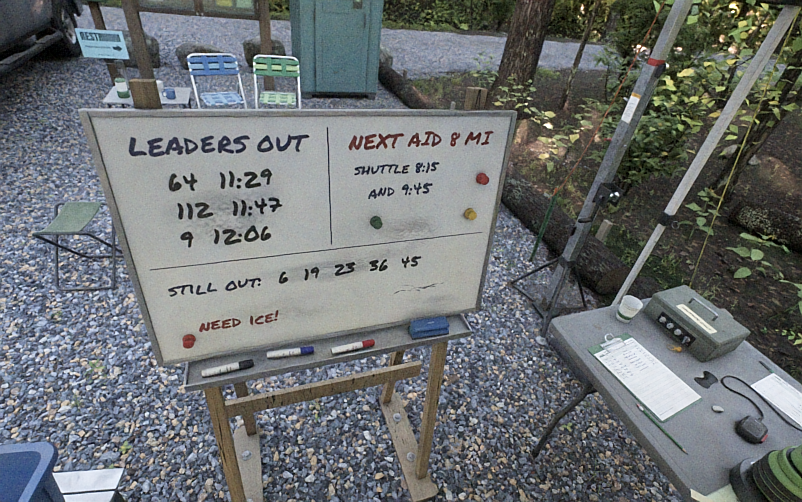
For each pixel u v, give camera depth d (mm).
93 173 3485
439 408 2039
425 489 1695
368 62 5728
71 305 2297
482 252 1201
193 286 944
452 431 1946
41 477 962
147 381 1971
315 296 1074
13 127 4023
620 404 1291
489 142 1031
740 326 1507
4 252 2587
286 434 1846
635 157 3819
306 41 5311
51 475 1038
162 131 773
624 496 1788
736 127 3193
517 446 1918
